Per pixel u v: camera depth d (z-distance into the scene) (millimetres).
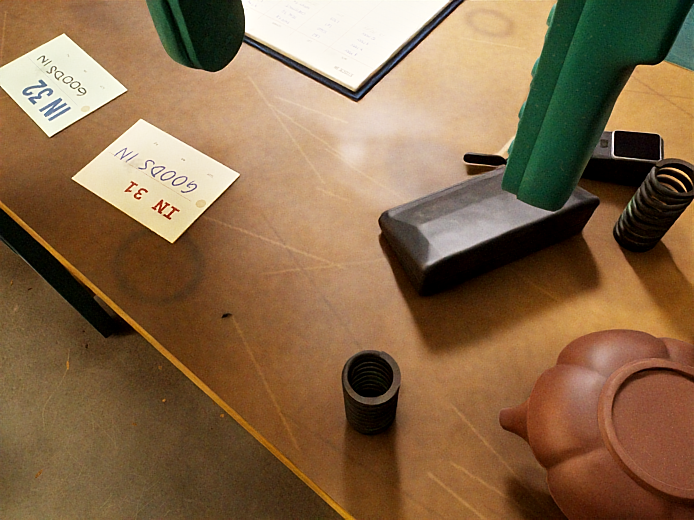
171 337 345
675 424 240
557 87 77
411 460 304
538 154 88
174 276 367
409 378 327
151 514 1096
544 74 77
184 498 1108
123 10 508
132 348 1272
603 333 275
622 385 249
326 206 391
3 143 431
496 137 417
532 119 84
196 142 425
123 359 1259
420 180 399
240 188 401
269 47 470
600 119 80
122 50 481
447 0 486
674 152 403
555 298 349
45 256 1011
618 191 388
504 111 429
